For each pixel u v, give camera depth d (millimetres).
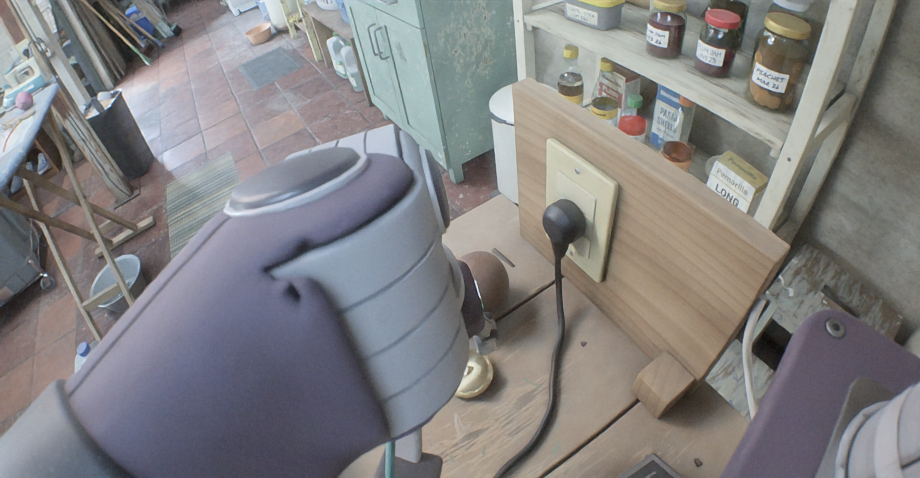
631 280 357
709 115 1103
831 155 790
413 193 75
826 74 493
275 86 2896
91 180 2562
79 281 1892
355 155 77
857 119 730
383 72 1934
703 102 724
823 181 856
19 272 1720
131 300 1544
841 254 900
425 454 166
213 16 4683
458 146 1782
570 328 422
